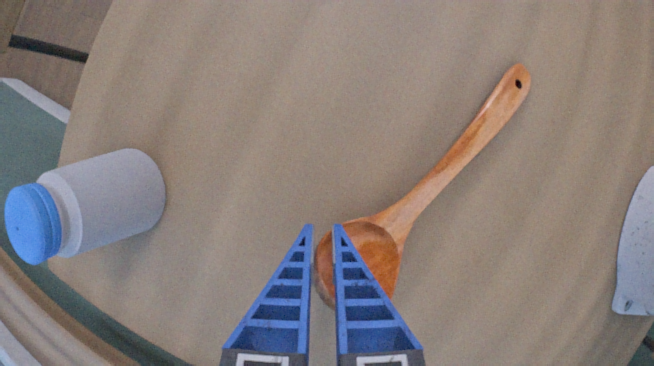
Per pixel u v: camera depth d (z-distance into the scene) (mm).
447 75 190
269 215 205
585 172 197
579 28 180
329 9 186
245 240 208
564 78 187
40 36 879
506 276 209
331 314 215
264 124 197
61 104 924
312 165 200
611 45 180
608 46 180
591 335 219
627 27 175
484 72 189
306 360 103
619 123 190
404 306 213
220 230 207
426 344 218
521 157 197
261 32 188
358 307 124
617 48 180
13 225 96
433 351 219
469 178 199
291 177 201
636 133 190
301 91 194
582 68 185
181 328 220
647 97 184
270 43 189
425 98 193
